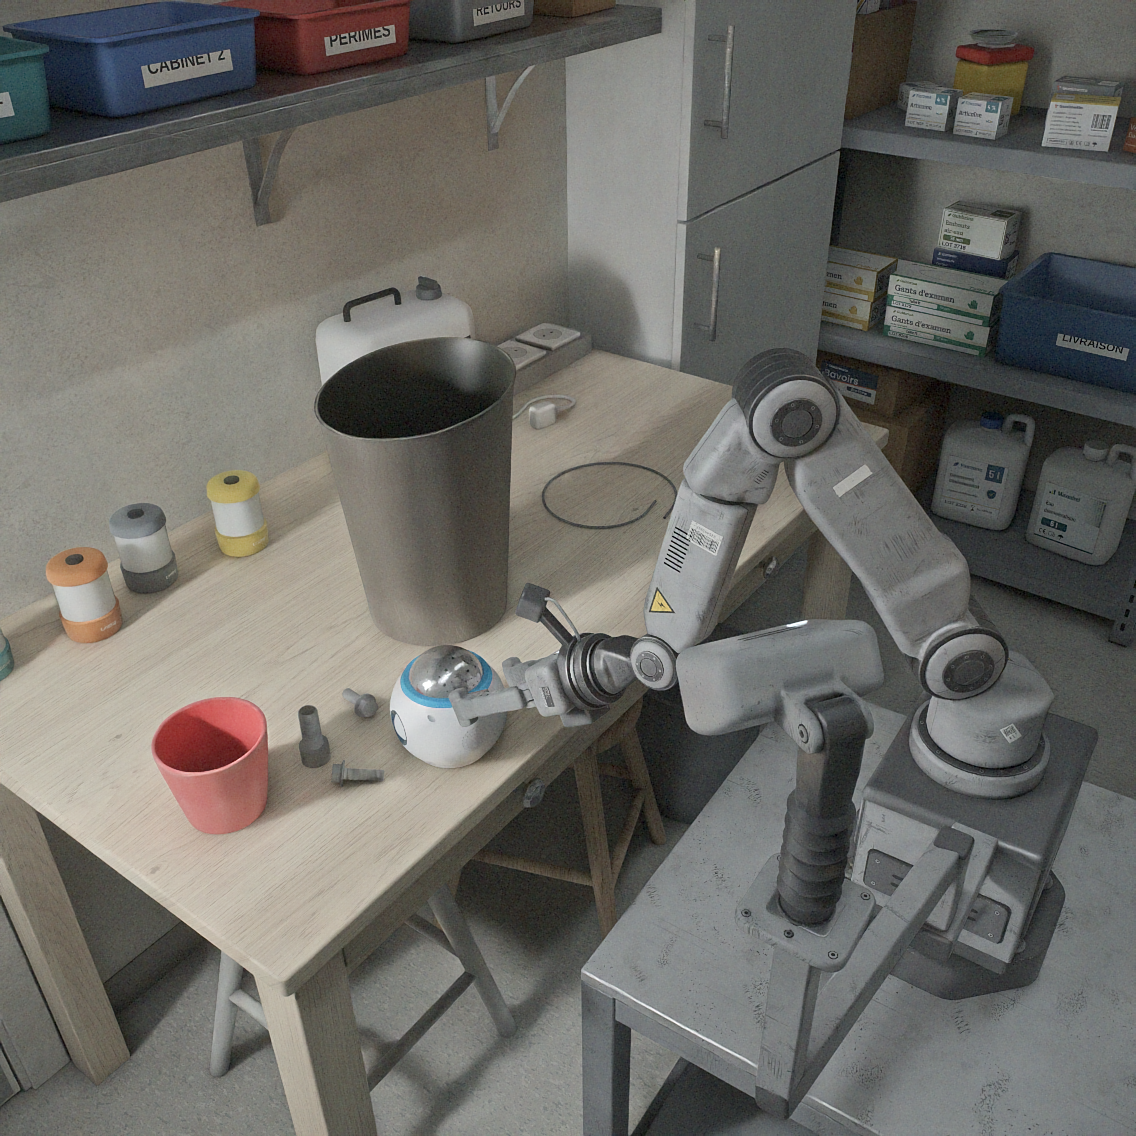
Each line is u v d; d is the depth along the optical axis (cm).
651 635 94.8
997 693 99.3
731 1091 139.1
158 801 112.7
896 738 109.7
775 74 199.5
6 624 138.0
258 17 126.5
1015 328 239.7
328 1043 107.4
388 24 132.7
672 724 195.1
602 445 174.6
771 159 208.4
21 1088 168.1
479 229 187.4
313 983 102.2
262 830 109.3
